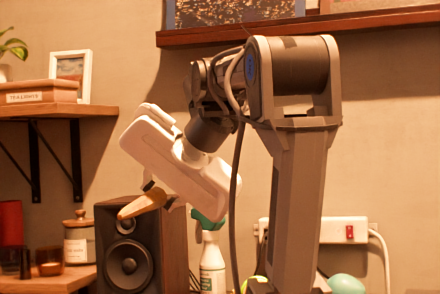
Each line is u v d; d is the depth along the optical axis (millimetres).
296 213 708
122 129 1697
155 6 1661
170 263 1411
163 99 1662
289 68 694
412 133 1491
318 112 712
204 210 1095
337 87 705
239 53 761
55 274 1546
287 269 727
